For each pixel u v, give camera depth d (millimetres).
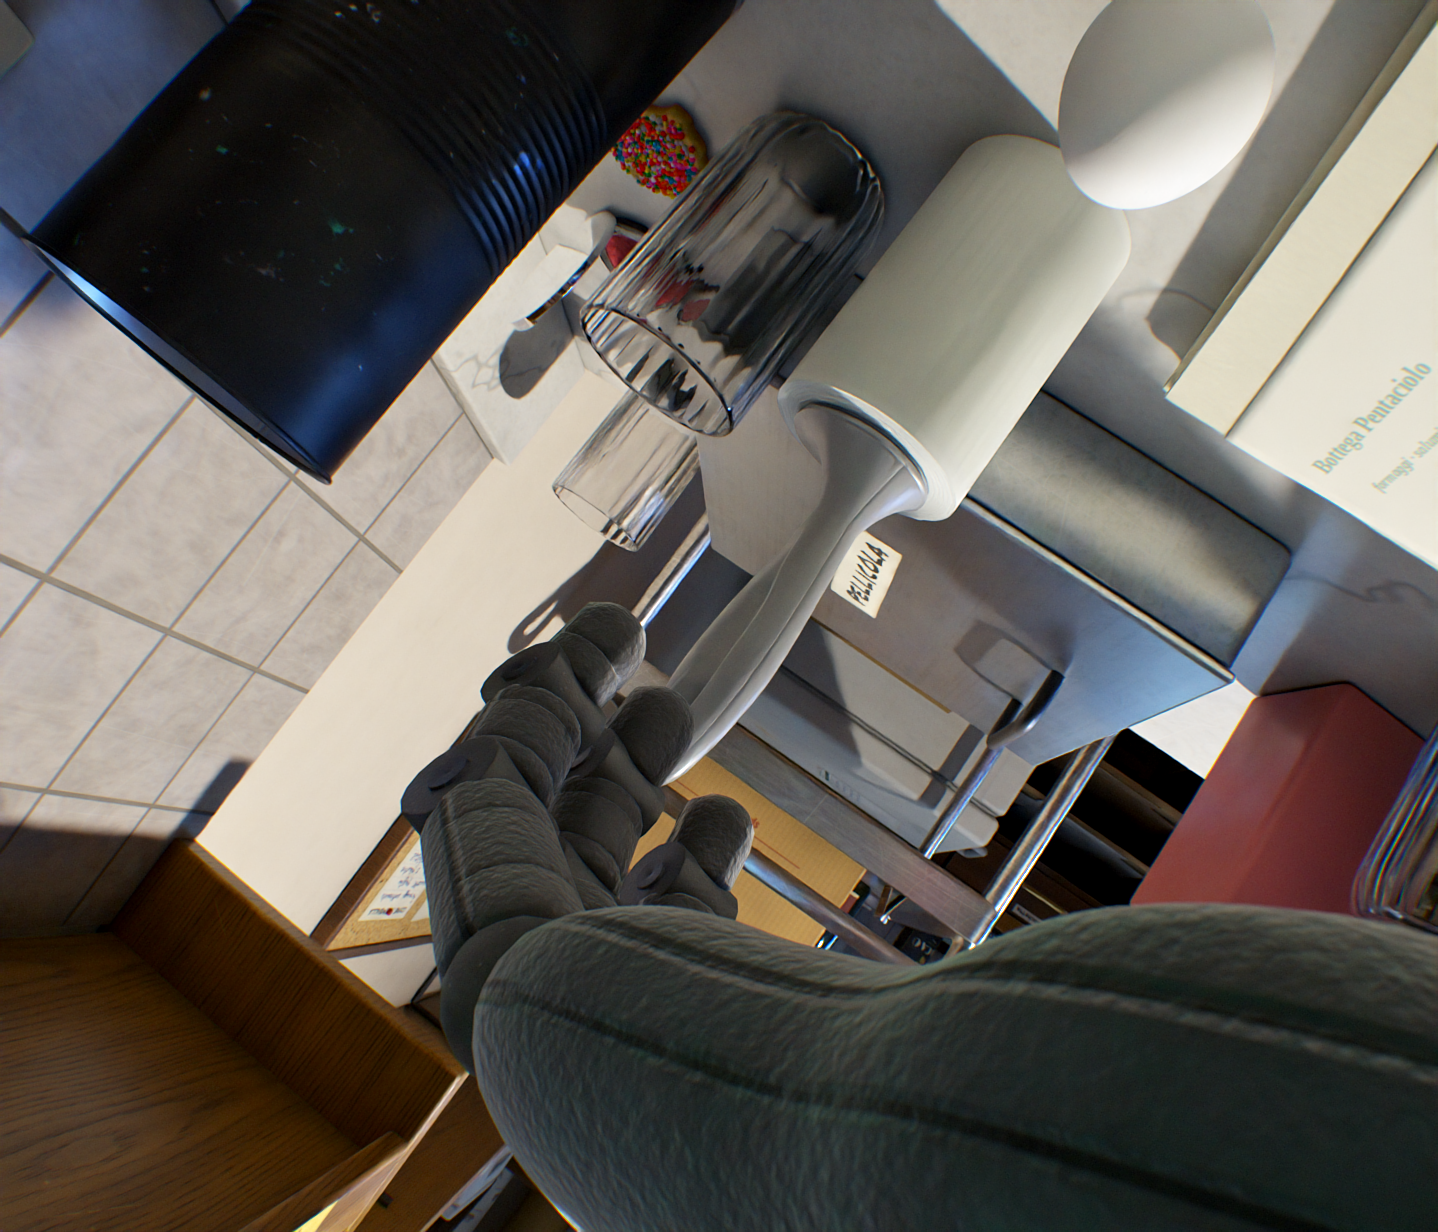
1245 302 280
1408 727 448
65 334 369
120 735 548
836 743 1800
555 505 920
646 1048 79
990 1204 50
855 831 997
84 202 238
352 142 245
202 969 644
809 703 1813
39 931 598
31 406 375
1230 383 312
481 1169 1232
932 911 979
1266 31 208
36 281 345
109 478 433
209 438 474
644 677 1037
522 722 159
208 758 644
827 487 294
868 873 1373
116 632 496
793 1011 74
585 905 153
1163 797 2798
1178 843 492
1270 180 258
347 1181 524
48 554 427
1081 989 54
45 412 383
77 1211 394
